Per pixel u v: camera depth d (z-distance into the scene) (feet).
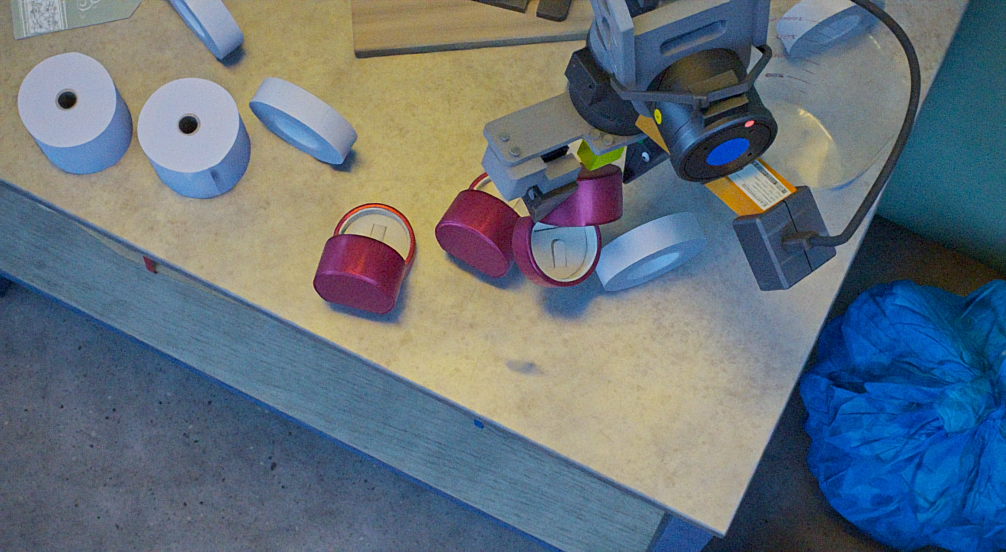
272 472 6.557
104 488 6.542
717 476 4.045
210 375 5.973
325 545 6.494
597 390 4.092
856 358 6.114
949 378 5.845
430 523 6.513
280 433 6.591
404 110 4.250
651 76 3.199
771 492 6.539
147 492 6.539
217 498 6.534
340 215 4.190
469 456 5.860
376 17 4.255
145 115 4.050
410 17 4.255
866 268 6.738
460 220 3.956
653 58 3.149
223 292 4.158
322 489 6.542
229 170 4.112
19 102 4.058
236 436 6.588
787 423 6.599
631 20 3.012
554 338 4.120
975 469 5.845
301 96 4.009
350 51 4.286
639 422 4.074
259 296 4.144
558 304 4.139
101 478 6.550
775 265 3.298
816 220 3.347
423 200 4.198
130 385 6.633
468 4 4.263
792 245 3.282
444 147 4.229
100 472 6.556
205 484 6.546
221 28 4.103
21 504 6.527
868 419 5.955
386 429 5.881
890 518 6.066
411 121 4.244
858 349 6.123
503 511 5.817
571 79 3.420
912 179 6.332
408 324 4.128
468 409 4.083
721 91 3.091
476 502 5.824
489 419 4.077
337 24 4.302
